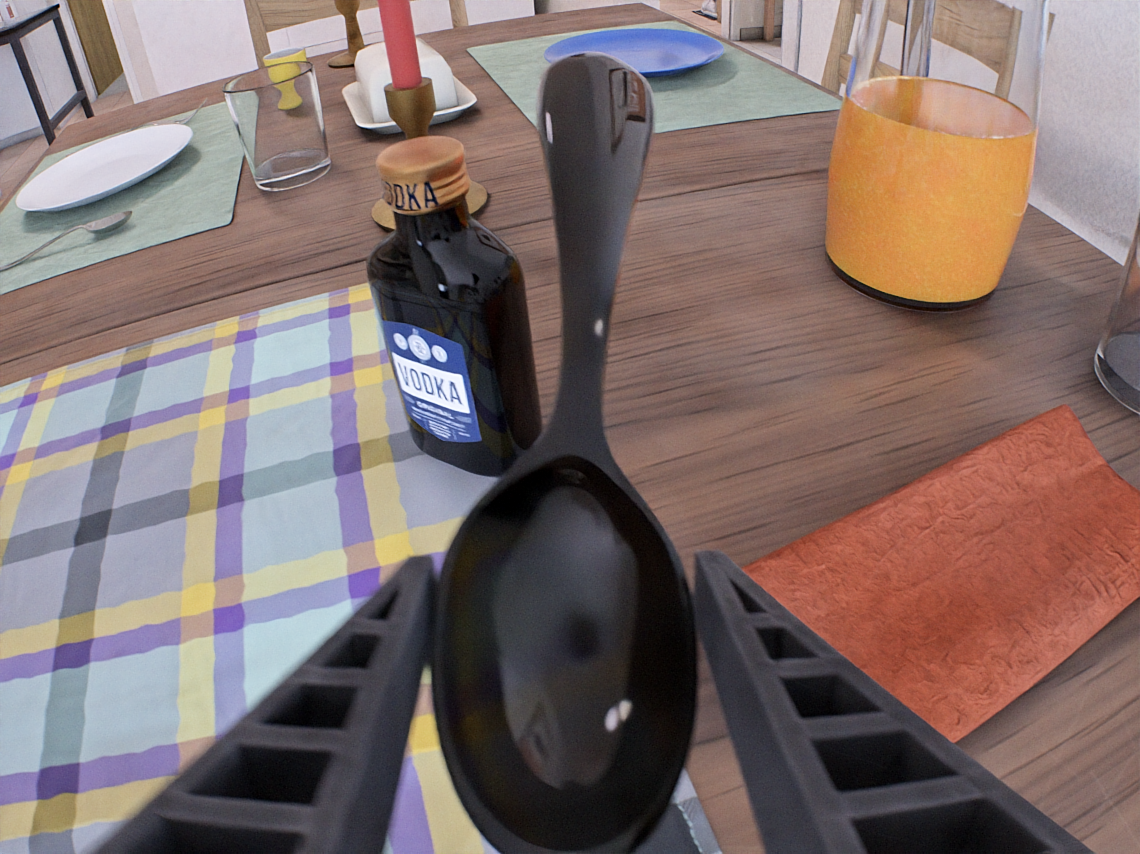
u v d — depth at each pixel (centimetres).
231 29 254.0
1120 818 19.0
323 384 38.7
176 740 23.8
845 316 40.3
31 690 25.2
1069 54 80.9
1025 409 33.6
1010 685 22.3
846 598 25.2
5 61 342.6
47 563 30.3
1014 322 39.0
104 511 32.6
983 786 5.9
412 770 22.8
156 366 41.4
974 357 36.9
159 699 25.1
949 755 6.4
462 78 80.3
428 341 28.1
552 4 291.5
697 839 20.7
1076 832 19.0
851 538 26.9
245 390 38.8
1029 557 25.9
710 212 50.5
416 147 25.2
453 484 32.5
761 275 43.9
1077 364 35.9
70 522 32.2
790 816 6.4
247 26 255.5
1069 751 21.1
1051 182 91.6
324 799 6.1
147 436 36.6
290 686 7.8
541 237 49.2
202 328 44.2
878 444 32.7
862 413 34.3
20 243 59.1
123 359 42.5
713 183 54.1
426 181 24.4
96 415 38.4
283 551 30.3
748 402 35.4
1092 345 37.1
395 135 67.3
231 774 6.6
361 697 7.6
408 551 29.9
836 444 32.9
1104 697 22.3
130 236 56.2
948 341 38.0
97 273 52.3
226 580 29.3
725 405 35.4
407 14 44.2
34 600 28.7
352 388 38.2
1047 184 92.4
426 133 50.1
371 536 30.7
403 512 31.5
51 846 20.4
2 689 25.2
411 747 23.4
